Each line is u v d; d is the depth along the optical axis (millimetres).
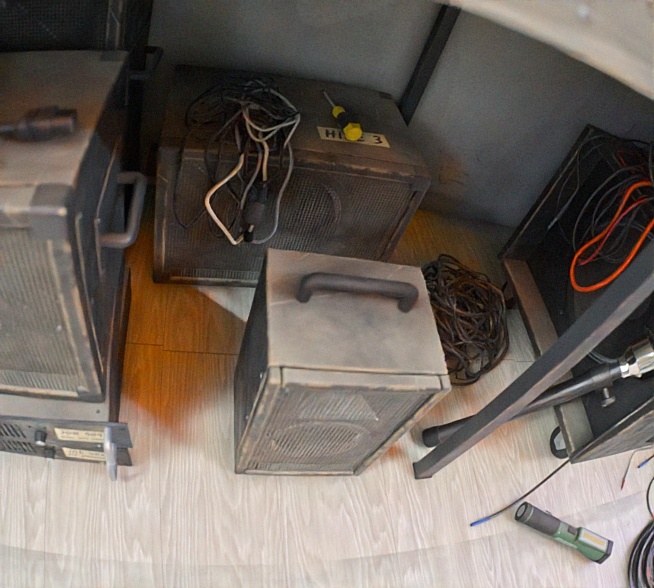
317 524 741
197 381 844
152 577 610
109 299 608
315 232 898
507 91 1033
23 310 447
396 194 883
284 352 527
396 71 977
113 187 538
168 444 757
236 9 817
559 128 1130
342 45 914
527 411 786
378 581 700
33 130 340
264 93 769
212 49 882
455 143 1155
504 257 1120
